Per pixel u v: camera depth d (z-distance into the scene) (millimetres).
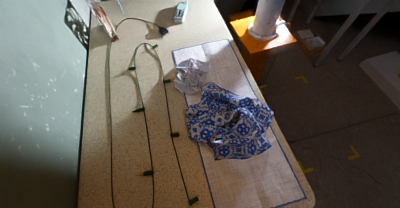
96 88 654
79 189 486
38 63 466
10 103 363
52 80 503
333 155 1215
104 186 487
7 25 401
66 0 691
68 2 703
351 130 1296
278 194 459
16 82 388
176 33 786
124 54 734
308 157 1215
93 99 630
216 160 508
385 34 1764
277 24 759
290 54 1684
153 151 530
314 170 1173
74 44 670
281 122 1349
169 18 840
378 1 1302
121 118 589
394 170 1154
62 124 500
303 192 460
